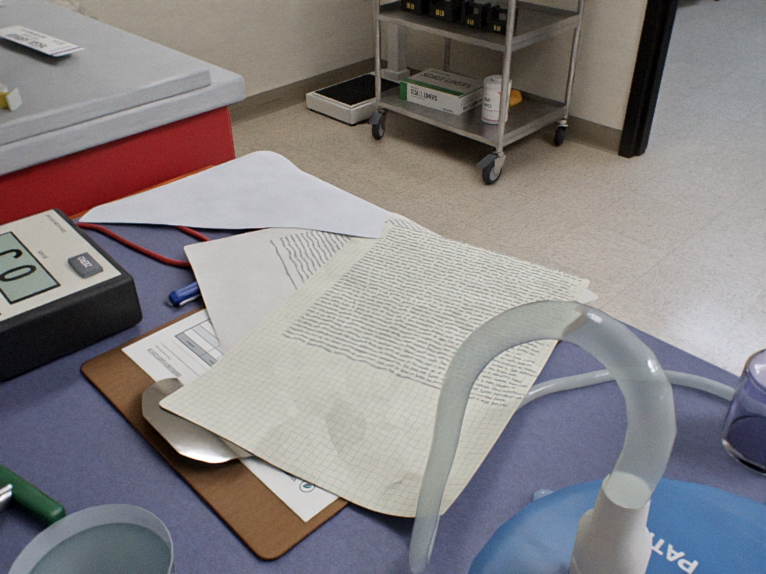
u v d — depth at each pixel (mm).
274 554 397
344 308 579
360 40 3625
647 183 2744
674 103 3417
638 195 2666
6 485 426
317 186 745
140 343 548
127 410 490
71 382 518
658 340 549
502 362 522
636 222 2503
